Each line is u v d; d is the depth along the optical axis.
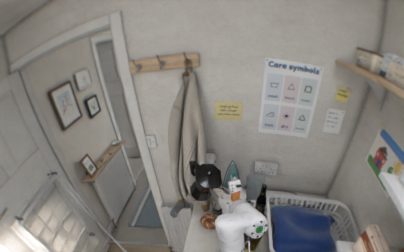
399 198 0.363
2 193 0.874
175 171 1.070
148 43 0.702
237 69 0.807
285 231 0.992
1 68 0.540
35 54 0.601
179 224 1.713
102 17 0.532
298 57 0.706
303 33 0.598
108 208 2.182
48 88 1.044
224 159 1.271
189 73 0.827
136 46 0.710
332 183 1.288
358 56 0.553
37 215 1.186
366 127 0.829
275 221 1.022
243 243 0.601
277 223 1.013
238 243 0.582
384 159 0.722
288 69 0.767
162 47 0.724
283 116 0.983
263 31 0.629
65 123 1.344
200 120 0.917
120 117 2.733
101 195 2.016
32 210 1.158
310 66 0.730
